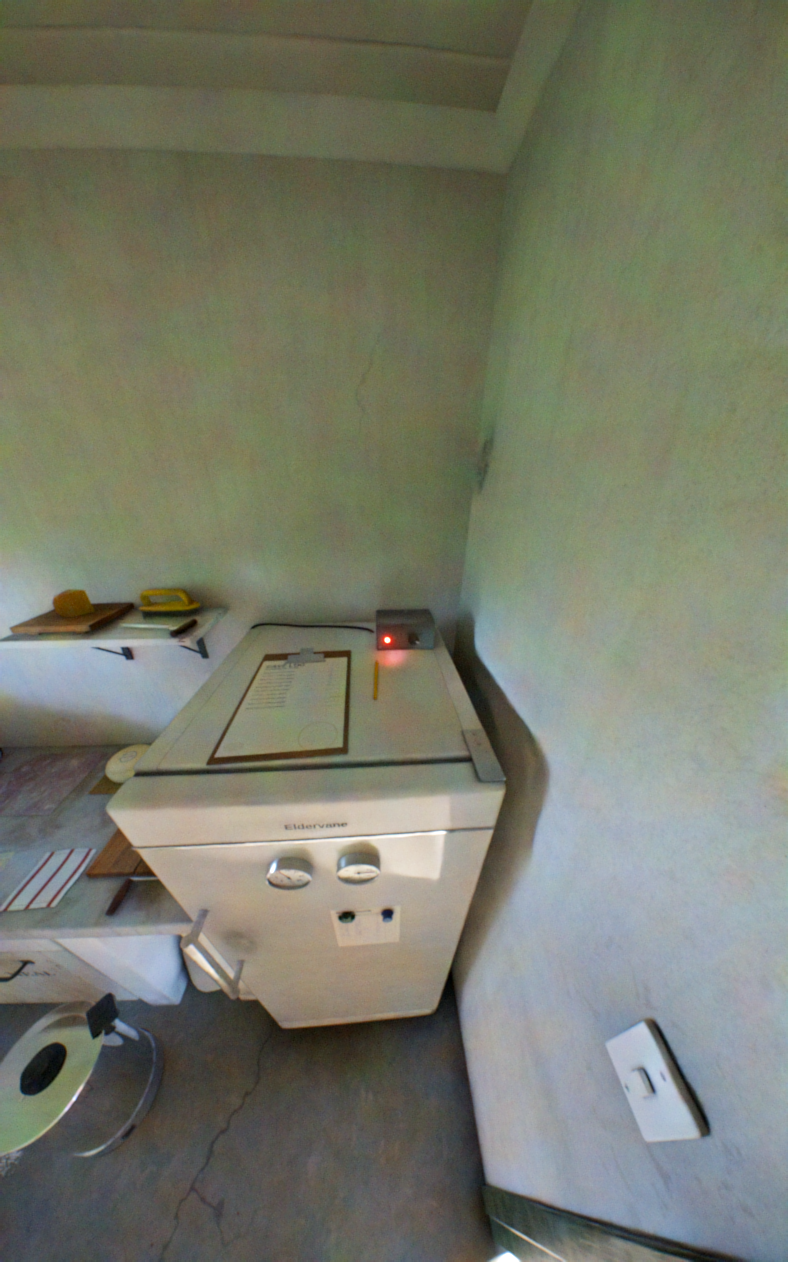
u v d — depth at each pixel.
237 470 0.773
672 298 0.263
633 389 0.310
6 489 0.750
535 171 0.468
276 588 0.928
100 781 1.010
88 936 0.682
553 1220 0.430
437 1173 0.805
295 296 0.628
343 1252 0.698
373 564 0.915
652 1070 0.274
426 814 0.455
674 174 0.251
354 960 0.739
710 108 0.218
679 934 0.269
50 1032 0.749
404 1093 0.935
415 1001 0.975
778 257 0.189
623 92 0.295
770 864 0.203
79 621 0.758
